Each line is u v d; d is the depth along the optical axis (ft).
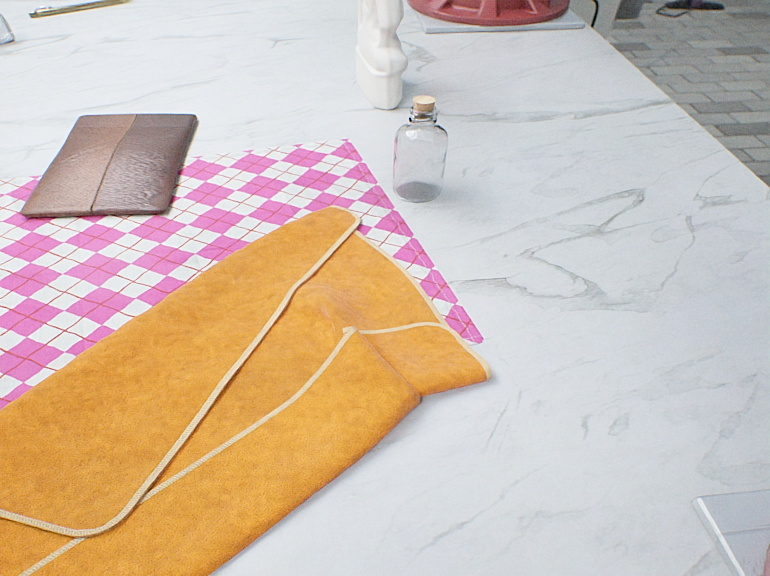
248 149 1.895
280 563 0.971
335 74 2.301
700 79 8.658
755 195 1.747
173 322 1.309
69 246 1.535
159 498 1.032
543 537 1.007
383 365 1.163
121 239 1.559
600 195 1.737
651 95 2.207
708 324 1.370
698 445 1.140
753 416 1.189
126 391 1.188
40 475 1.061
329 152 1.883
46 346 1.293
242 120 2.030
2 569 0.951
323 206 1.675
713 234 1.611
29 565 0.956
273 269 1.458
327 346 1.292
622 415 1.187
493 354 1.296
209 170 1.800
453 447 1.130
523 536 1.008
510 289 1.445
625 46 9.510
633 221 1.648
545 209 1.684
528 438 1.146
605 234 1.605
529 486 1.074
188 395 1.184
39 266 1.478
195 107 2.093
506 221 1.641
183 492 1.041
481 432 1.154
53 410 1.144
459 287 1.448
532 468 1.100
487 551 0.989
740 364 1.285
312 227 1.561
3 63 2.334
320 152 1.883
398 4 1.839
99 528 0.984
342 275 1.457
